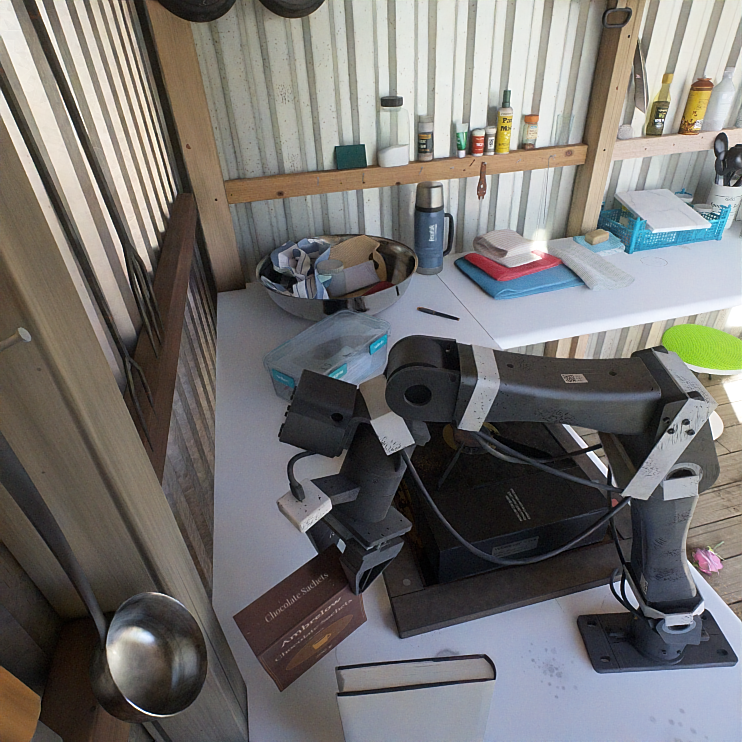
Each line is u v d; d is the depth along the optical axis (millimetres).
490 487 791
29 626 368
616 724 613
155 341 771
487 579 752
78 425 313
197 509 1017
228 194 1545
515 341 1360
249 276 1779
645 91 1721
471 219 1846
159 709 348
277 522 881
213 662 517
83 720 349
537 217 1911
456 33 1516
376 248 1613
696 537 1850
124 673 355
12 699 180
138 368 357
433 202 1561
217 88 1445
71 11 757
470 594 734
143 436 591
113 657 355
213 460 1283
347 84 1522
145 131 1170
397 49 1482
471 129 1665
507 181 1799
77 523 357
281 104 1486
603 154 1732
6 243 252
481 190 1736
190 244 1242
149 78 1372
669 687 643
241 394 1192
